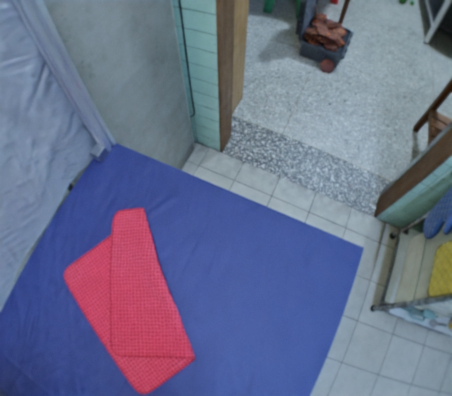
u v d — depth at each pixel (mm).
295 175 1469
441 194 971
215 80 1065
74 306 488
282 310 488
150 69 824
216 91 1119
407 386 996
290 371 440
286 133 1584
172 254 535
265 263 526
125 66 709
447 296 682
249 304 494
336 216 1370
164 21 767
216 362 450
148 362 446
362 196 1415
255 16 2106
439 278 713
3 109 366
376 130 1601
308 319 480
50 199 545
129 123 851
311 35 1732
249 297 500
